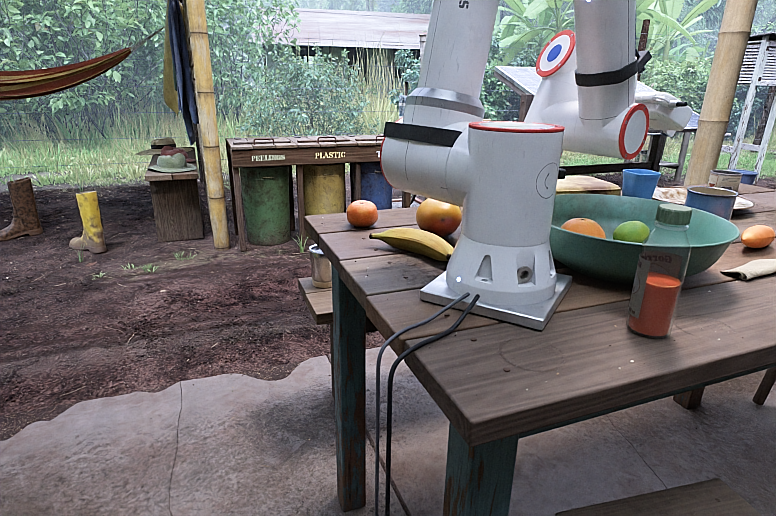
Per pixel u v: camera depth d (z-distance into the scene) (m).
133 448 1.424
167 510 1.224
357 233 0.944
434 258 0.805
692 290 0.713
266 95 6.951
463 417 0.443
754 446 1.479
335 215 1.062
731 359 0.545
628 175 1.055
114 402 1.622
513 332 0.584
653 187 1.047
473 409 0.446
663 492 0.757
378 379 0.556
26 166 5.580
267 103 6.291
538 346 0.554
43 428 1.500
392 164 0.722
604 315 0.631
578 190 1.022
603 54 0.655
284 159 2.928
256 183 3.000
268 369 1.829
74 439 1.455
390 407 0.531
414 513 1.229
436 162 0.650
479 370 0.506
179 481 1.311
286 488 1.296
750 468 1.392
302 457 1.403
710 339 0.576
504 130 0.561
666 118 0.800
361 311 1.049
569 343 0.562
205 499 1.257
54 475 1.324
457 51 0.656
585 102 0.708
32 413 1.570
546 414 0.462
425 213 0.876
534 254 0.612
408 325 0.596
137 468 1.353
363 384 1.116
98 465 1.360
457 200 0.656
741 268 0.786
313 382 1.748
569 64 0.773
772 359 0.577
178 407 1.604
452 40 0.654
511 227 0.596
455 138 0.632
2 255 2.899
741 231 1.004
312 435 1.489
